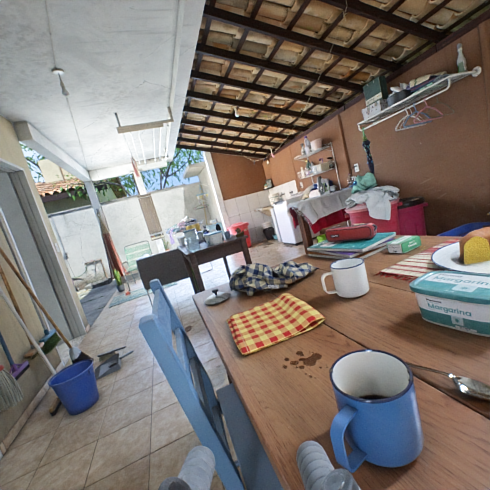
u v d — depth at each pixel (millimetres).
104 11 2000
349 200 3004
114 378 2112
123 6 2001
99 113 3536
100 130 4072
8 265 2219
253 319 644
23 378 1963
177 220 7945
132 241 7563
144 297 4472
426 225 3318
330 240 1080
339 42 2928
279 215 5594
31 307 2359
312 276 866
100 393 1953
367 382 320
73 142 4248
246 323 632
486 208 2669
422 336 433
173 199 7875
